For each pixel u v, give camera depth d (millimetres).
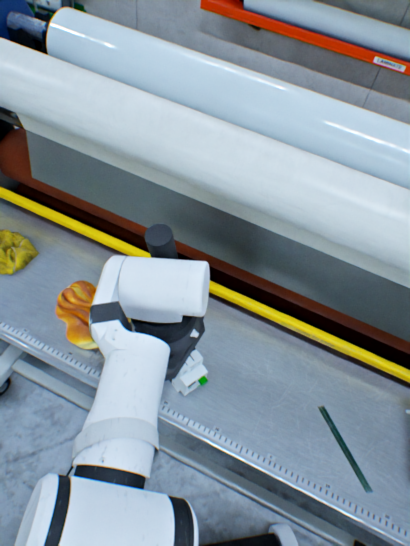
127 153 573
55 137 799
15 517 1353
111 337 429
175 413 725
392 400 786
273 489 1491
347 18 1723
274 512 1447
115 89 556
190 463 1389
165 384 755
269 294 906
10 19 835
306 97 695
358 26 1716
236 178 522
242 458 693
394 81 1911
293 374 795
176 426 714
